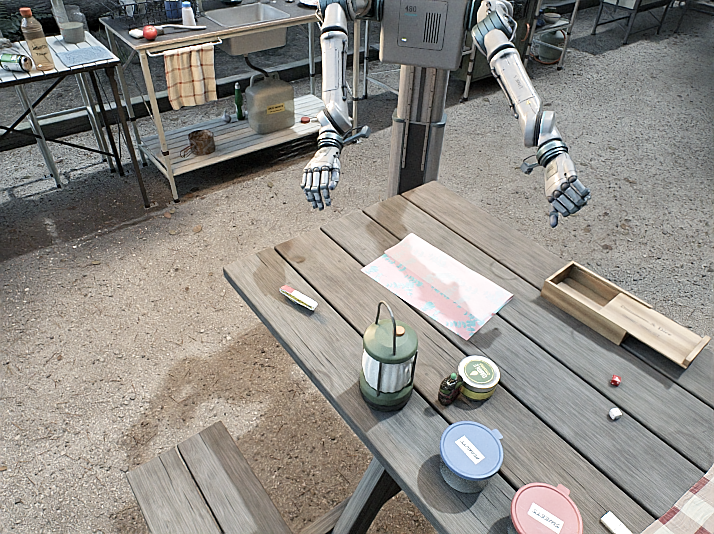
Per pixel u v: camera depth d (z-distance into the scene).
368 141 3.501
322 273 1.337
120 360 2.043
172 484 1.221
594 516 0.881
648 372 1.119
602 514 0.884
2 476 1.675
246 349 2.098
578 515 0.813
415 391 1.068
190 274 2.438
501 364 1.125
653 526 0.869
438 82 1.870
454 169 3.245
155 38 2.407
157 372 2.004
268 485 1.675
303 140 3.488
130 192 2.954
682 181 3.203
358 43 3.055
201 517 1.165
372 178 3.138
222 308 2.274
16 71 2.191
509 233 1.489
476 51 3.839
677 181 3.202
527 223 2.821
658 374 1.115
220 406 1.895
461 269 1.349
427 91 1.900
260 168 3.194
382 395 0.994
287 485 1.677
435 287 1.303
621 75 4.567
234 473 1.245
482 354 1.145
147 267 2.468
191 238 2.646
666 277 2.508
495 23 1.284
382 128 3.655
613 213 2.916
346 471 1.718
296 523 1.587
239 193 2.975
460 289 1.300
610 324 1.167
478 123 3.756
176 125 3.601
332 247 1.419
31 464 1.709
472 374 1.043
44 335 2.131
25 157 3.223
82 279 2.393
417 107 1.945
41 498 1.623
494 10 1.300
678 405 1.056
